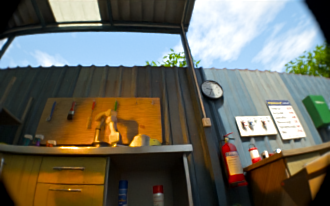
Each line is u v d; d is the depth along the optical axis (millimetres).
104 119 1591
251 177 1322
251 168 1289
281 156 975
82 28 2318
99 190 753
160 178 1302
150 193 1230
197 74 2145
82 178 774
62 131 1471
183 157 914
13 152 772
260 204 1174
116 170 1076
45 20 2288
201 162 1489
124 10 2331
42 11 2146
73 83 1826
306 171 381
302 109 2007
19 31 2208
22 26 2242
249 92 2064
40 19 2153
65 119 1544
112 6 2257
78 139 1448
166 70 2130
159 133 1567
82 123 1542
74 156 845
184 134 1618
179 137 1609
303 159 986
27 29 2242
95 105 1671
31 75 1865
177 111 1782
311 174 354
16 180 710
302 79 2364
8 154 776
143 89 1909
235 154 1359
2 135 1394
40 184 726
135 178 1282
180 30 2515
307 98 1965
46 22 2315
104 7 2276
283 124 1792
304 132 1758
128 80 1963
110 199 846
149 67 2096
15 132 1438
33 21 2279
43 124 1486
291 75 2396
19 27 2240
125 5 2264
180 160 987
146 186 1257
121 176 1279
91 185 762
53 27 2294
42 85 1771
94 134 1493
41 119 1512
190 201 787
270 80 2243
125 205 836
